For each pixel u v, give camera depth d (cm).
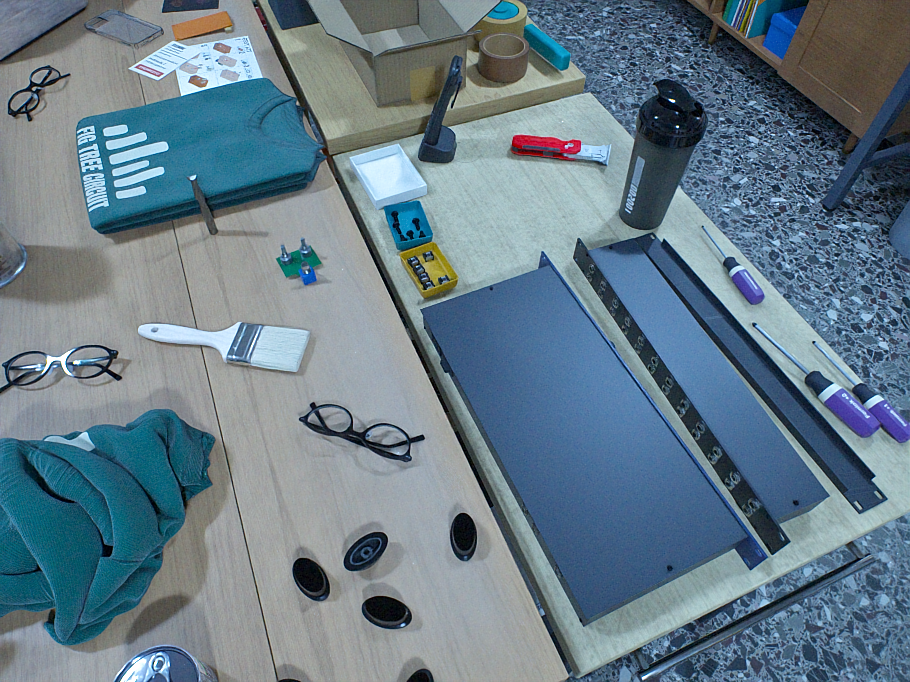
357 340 82.4
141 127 102.8
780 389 83.1
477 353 81.3
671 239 99.6
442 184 106.7
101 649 60.5
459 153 111.6
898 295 190.9
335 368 79.7
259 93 109.1
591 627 65.9
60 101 112.6
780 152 230.9
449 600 63.5
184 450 67.4
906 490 75.3
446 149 108.3
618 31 280.1
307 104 119.1
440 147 108.0
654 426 75.3
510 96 119.2
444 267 94.9
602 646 64.8
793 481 71.4
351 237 93.4
